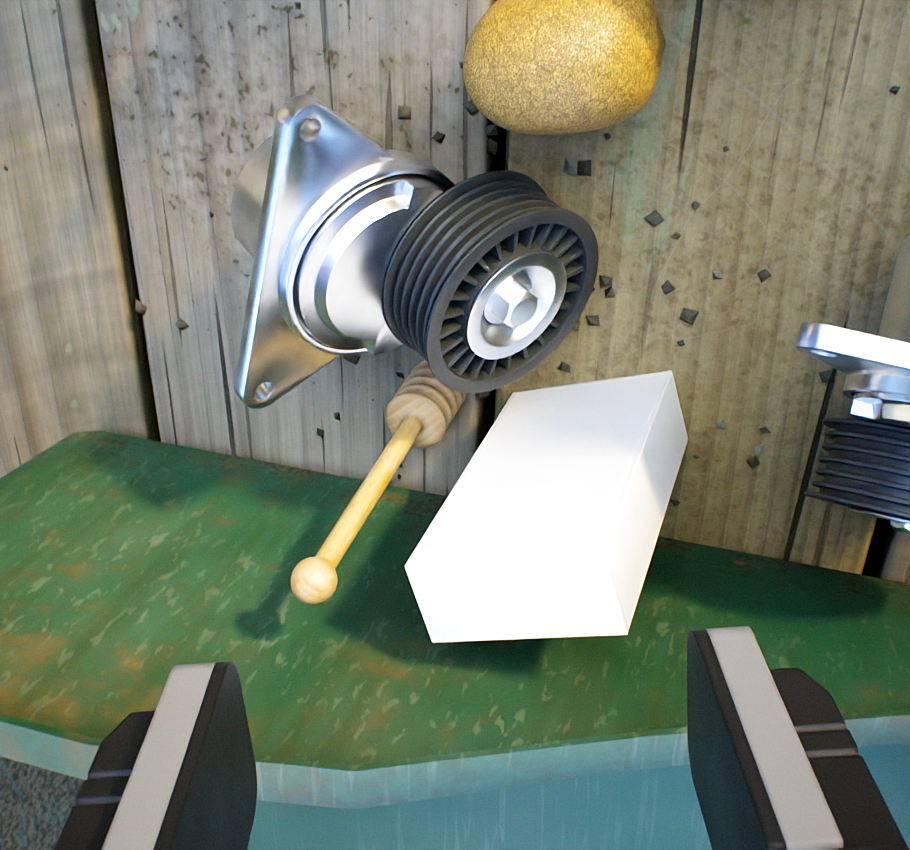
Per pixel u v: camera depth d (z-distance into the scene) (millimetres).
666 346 351
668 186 325
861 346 259
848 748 117
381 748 284
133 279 410
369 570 355
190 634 324
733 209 322
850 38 290
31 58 367
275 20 334
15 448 465
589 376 365
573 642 325
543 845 486
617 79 269
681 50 304
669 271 338
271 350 315
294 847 544
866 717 273
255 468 410
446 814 495
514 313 311
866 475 298
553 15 267
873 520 361
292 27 334
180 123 362
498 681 309
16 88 375
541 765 268
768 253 326
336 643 322
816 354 270
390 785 263
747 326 339
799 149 308
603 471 307
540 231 307
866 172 306
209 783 121
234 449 428
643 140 320
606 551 272
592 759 270
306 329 318
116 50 355
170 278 395
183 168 370
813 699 124
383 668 312
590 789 459
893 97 294
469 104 328
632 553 292
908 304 279
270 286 300
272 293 302
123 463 411
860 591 352
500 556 283
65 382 437
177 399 423
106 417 440
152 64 354
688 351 350
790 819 103
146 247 391
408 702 300
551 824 477
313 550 364
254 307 303
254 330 306
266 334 310
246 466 412
